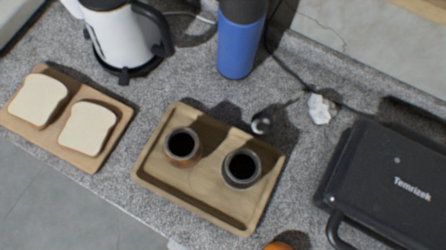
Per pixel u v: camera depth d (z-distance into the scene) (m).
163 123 0.719
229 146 0.718
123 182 0.698
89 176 0.702
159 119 0.745
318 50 0.739
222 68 0.740
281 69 0.787
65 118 0.728
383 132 0.616
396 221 0.564
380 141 0.610
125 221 1.512
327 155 0.718
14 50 0.802
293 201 0.686
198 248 0.656
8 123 0.724
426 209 0.570
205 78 0.779
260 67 0.789
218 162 0.707
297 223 0.672
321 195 0.648
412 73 0.678
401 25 0.590
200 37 0.816
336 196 0.579
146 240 1.485
